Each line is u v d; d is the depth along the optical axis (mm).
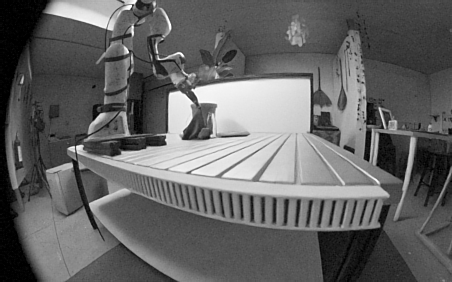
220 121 1549
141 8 302
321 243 907
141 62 2394
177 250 531
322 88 3002
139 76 1745
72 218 478
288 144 537
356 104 1728
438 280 268
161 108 3822
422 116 2574
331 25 1784
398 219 1009
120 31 281
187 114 1606
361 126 1746
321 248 857
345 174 199
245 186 168
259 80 1415
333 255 776
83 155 261
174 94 1598
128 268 442
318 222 150
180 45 2222
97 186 794
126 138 378
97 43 965
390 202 158
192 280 390
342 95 2230
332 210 145
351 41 1572
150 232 597
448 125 1877
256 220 158
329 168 247
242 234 728
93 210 547
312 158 306
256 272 482
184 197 172
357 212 138
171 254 495
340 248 830
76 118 1630
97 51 1150
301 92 1371
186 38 2029
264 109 1455
